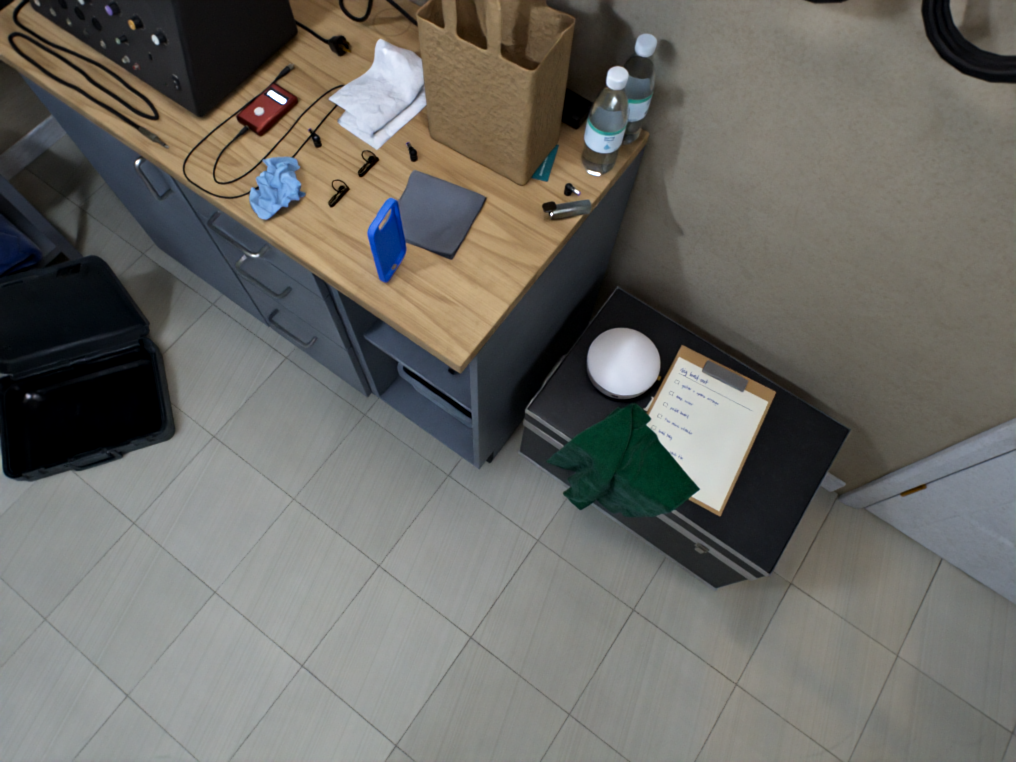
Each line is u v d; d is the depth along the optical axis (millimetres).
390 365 1813
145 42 1180
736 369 1538
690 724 1685
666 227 1465
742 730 1681
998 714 1702
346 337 1553
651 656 1742
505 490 1897
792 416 1498
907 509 1750
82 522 1849
